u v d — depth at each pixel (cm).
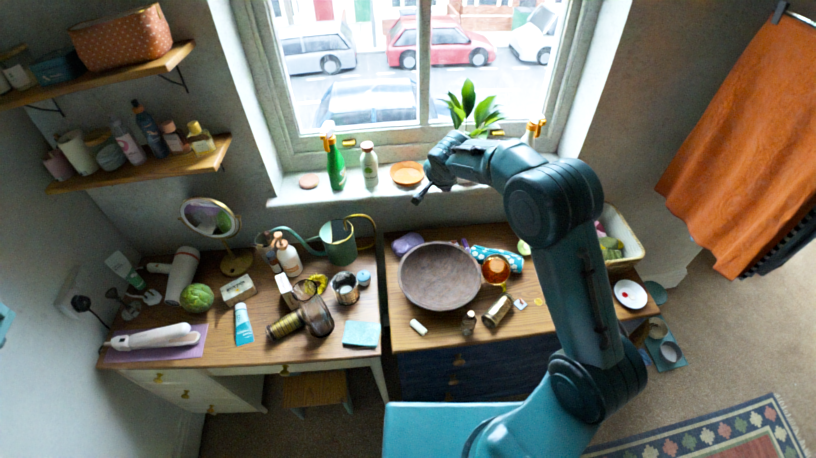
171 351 92.4
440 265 110.3
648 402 147.0
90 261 95.2
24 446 61.1
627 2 74.2
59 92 57.7
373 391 156.3
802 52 55.2
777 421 131.8
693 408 142.6
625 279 104.4
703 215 92.1
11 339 64.3
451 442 45.5
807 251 204.8
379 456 137.0
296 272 110.2
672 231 148.9
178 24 66.5
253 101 91.1
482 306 102.2
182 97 79.4
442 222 126.2
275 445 139.0
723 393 145.7
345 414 149.0
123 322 98.7
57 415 73.4
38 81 57.9
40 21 58.1
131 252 115.7
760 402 139.5
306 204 106.9
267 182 103.4
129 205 102.3
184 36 68.7
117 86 73.8
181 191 101.3
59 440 71.9
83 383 85.1
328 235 106.9
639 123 101.0
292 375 140.8
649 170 117.2
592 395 36.1
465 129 106.2
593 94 95.6
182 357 91.4
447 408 48.7
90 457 80.8
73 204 89.7
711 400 144.1
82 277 88.0
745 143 75.4
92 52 55.7
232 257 111.7
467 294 99.6
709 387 148.6
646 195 127.5
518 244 114.7
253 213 112.2
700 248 164.7
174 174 78.1
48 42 61.9
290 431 143.4
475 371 118.5
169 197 102.4
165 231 113.3
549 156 121.4
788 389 142.0
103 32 54.2
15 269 68.1
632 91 92.2
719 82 90.9
